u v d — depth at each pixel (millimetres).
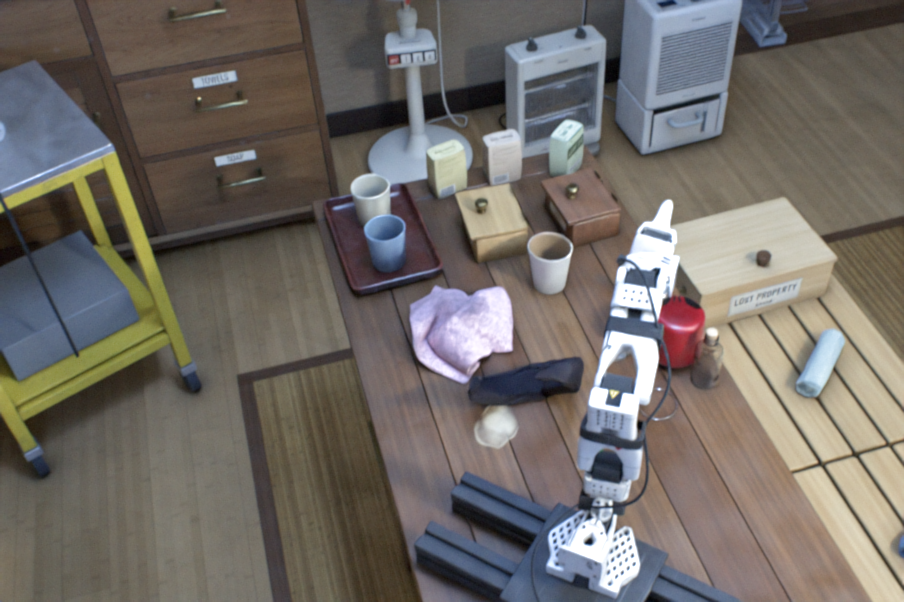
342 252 1609
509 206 1617
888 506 1613
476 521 1268
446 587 1209
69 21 2180
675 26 2687
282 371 2430
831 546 1230
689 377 1428
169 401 2376
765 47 3383
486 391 1351
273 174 2607
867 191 2835
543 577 1163
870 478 1666
